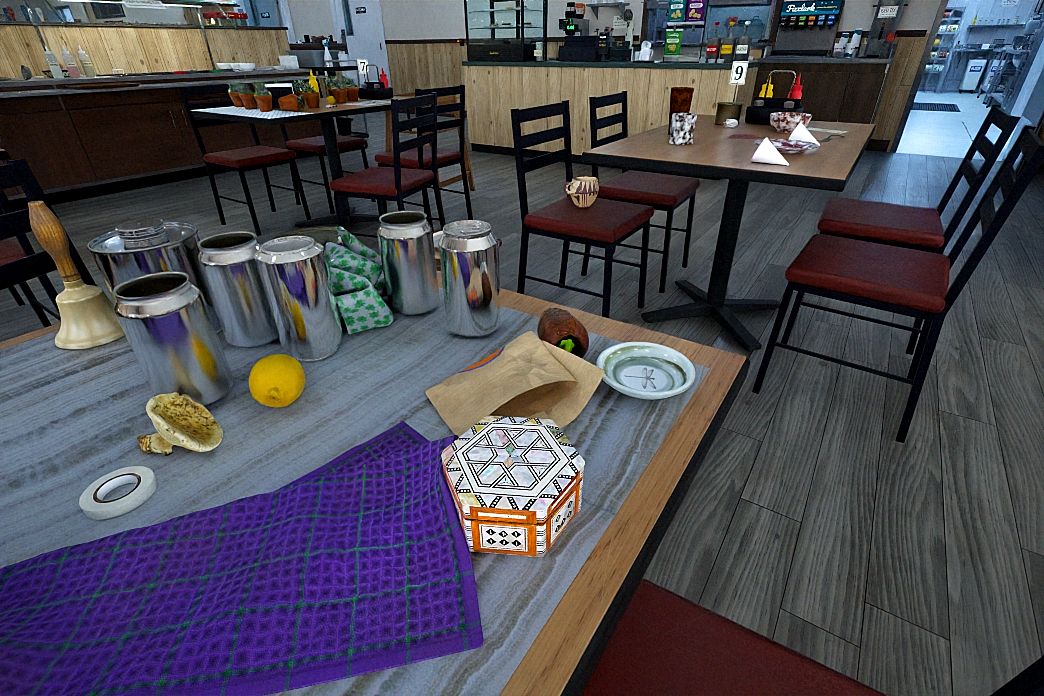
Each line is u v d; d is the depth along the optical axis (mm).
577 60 4877
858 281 1426
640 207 2077
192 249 566
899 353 1969
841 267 1505
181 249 552
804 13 5316
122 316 421
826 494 1358
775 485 1387
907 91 5279
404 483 388
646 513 373
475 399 465
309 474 406
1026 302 2343
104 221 3573
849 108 5103
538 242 3114
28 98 3643
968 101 10168
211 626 292
